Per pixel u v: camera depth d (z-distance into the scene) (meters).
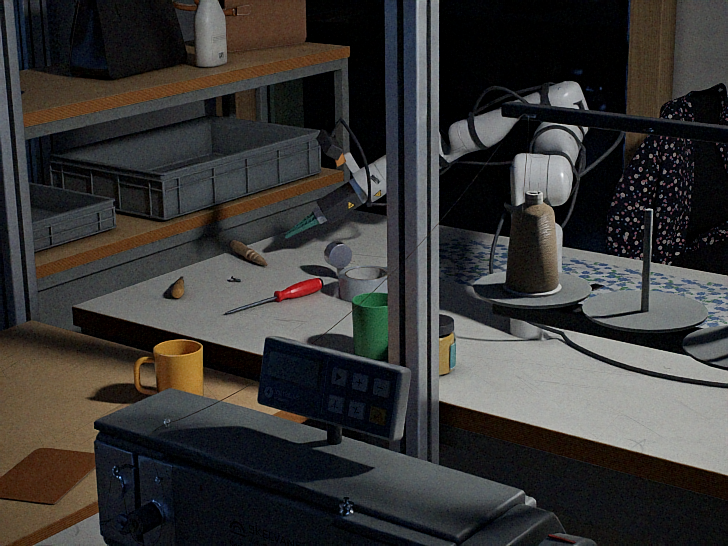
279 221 3.813
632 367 2.514
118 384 2.490
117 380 2.508
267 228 3.779
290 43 3.928
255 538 1.539
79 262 3.256
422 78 2.184
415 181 2.221
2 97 2.764
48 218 3.250
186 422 1.642
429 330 2.326
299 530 1.497
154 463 1.605
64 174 3.661
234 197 3.664
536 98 2.988
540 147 2.756
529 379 2.486
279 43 3.905
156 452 1.608
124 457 1.633
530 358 2.582
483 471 3.938
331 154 3.058
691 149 4.019
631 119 1.551
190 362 2.361
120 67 3.442
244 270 3.110
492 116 3.051
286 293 2.902
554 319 1.651
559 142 2.714
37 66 3.929
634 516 3.675
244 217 3.680
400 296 2.304
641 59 4.550
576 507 3.726
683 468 2.157
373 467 1.526
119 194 3.554
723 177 4.126
